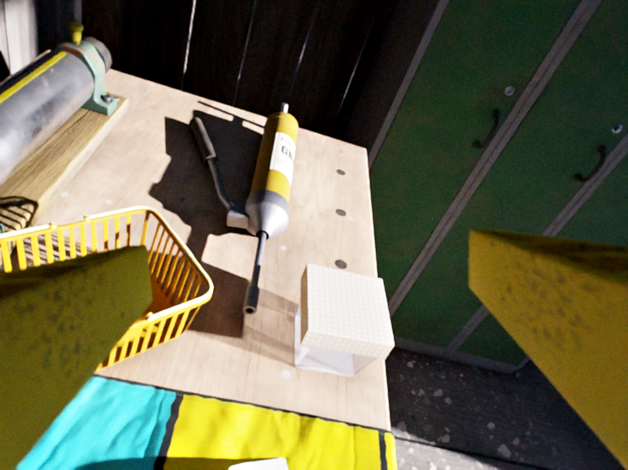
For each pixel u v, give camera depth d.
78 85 0.611
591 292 0.060
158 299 0.504
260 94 1.699
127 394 0.422
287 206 0.626
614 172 1.220
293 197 0.732
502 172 1.236
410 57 1.082
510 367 1.775
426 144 1.195
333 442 0.449
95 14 1.143
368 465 0.442
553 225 1.339
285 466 0.416
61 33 1.072
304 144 0.869
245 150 0.791
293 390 0.479
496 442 1.567
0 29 0.843
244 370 0.478
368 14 1.426
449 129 1.166
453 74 1.078
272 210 0.600
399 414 1.532
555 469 1.562
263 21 1.539
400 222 1.359
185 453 0.400
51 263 0.088
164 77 1.606
